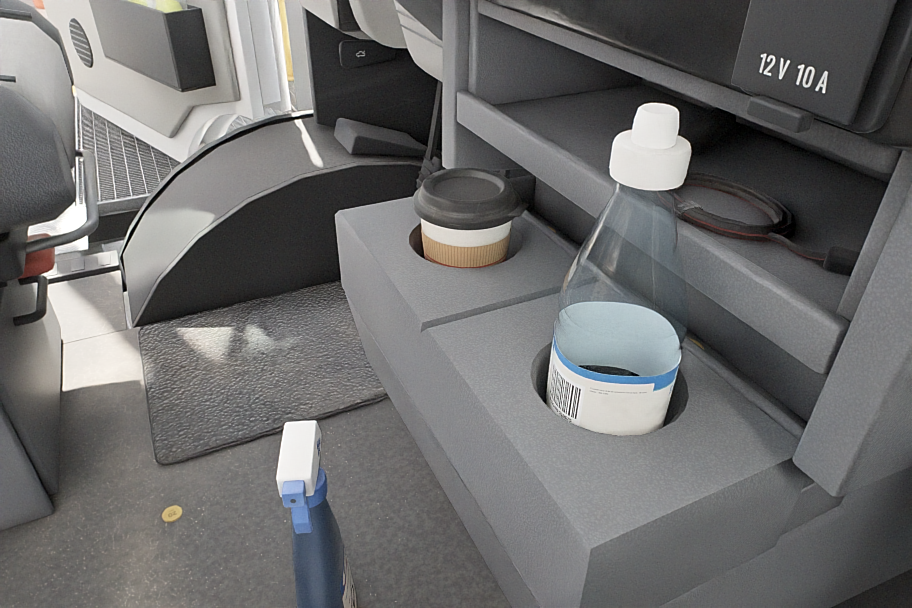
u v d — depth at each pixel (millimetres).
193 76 1250
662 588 319
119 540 750
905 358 240
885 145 238
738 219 370
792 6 221
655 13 297
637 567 294
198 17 1213
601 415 334
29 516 764
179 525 768
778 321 288
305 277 1182
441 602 693
